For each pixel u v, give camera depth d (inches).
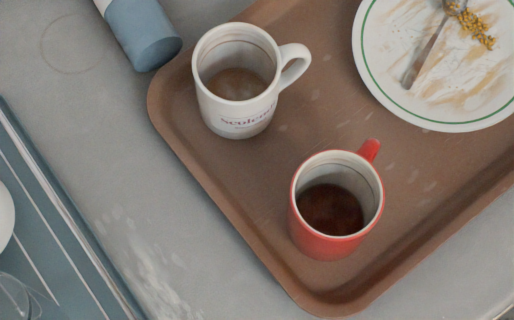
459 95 31.60
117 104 31.75
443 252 30.05
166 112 31.15
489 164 31.04
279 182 30.66
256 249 29.00
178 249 29.91
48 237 29.81
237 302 29.32
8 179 30.51
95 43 32.60
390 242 29.98
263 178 30.70
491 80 31.86
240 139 31.20
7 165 29.65
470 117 31.03
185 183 30.75
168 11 33.13
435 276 29.75
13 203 29.12
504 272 29.84
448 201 30.53
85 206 30.38
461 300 29.48
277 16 32.89
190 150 30.49
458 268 29.86
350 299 28.66
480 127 30.74
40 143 31.17
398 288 29.58
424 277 29.73
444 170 30.93
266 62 30.11
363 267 29.65
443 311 29.34
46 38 32.63
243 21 32.04
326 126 31.43
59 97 31.81
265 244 29.27
